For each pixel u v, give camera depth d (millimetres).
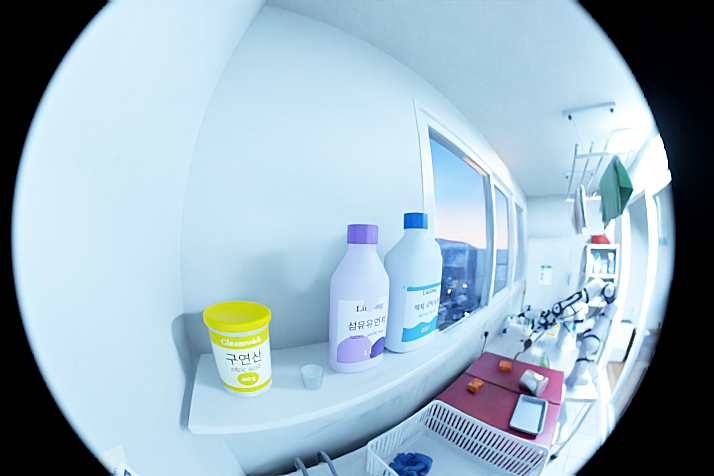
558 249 1693
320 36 416
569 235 1531
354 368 295
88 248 52
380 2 317
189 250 286
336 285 307
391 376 283
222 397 184
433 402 437
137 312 113
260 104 347
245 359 205
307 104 404
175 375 163
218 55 218
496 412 401
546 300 1775
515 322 1850
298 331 392
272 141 367
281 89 369
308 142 408
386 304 329
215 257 313
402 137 568
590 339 374
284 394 225
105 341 53
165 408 100
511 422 302
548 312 784
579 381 337
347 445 451
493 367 709
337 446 430
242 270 339
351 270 308
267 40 334
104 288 67
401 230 549
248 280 344
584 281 1240
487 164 1023
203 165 297
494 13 214
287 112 380
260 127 352
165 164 175
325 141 430
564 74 262
